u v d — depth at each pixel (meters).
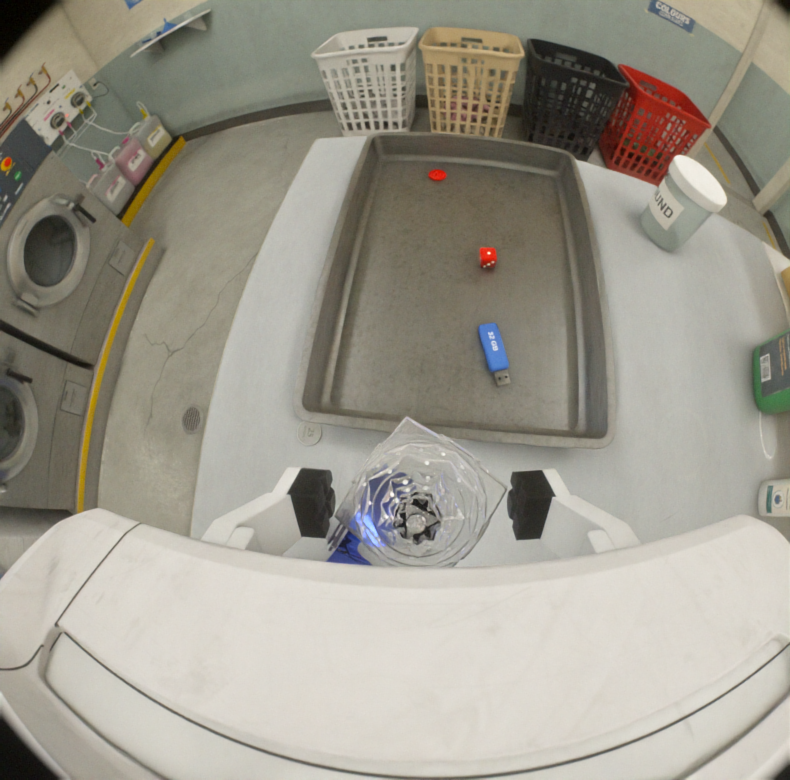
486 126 1.401
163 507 1.139
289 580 0.051
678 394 0.277
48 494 0.822
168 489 1.159
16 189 0.390
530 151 0.326
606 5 0.630
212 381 1.268
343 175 0.365
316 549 0.261
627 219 0.333
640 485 0.259
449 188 0.344
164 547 0.053
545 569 0.055
